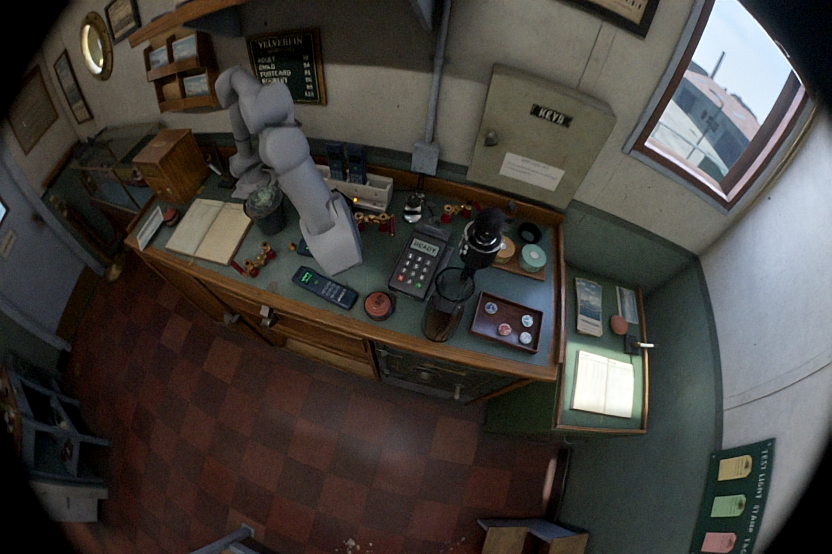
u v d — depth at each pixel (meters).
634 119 0.483
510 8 0.382
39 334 0.736
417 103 0.640
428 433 1.309
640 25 0.287
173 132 0.672
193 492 0.942
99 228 1.382
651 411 0.767
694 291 0.716
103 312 1.349
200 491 0.958
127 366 1.212
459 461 1.242
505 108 0.519
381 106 0.667
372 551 0.956
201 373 1.311
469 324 0.662
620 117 0.497
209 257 0.680
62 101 0.542
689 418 0.565
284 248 0.726
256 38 0.497
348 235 0.461
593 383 0.762
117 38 0.360
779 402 0.230
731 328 0.501
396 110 0.670
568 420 0.716
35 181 0.561
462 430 1.325
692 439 0.511
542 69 0.478
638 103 0.446
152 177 0.670
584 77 0.454
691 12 0.194
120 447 0.917
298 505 1.043
